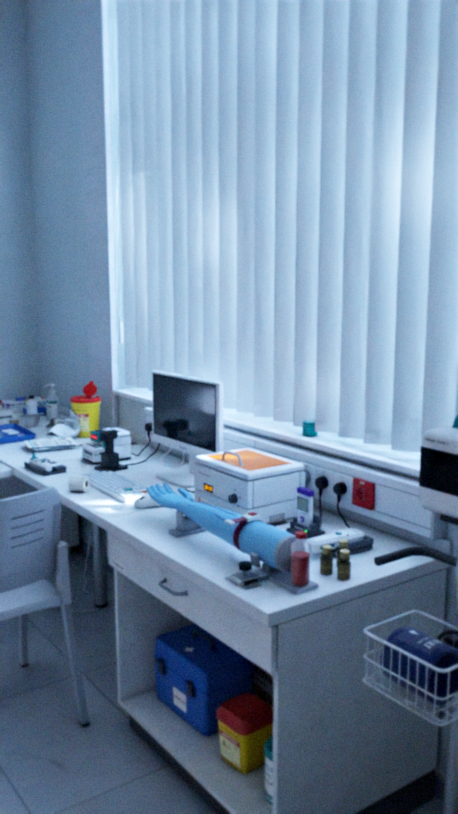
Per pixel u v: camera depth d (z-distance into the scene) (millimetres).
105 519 2407
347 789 1987
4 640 3196
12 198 4240
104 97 3423
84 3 3487
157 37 3118
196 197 3045
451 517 1643
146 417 3318
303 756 1872
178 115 3081
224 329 2958
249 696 2238
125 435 3152
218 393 2643
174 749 2266
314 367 2595
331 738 1922
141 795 2241
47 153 4072
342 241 2430
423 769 2169
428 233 2152
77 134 3725
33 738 2518
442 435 1633
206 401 2700
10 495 3904
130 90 3338
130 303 3580
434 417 2164
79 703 2579
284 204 2601
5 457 3232
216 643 2458
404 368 2234
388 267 2265
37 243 4313
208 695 2295
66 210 3948
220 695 2324
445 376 2136
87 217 3687
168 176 3205
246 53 2692
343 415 2454
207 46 2864
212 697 2305
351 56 2265
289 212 2601
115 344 3629
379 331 2303
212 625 1960
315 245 2525
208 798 2192
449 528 2104
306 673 1836
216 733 2345
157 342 3424
